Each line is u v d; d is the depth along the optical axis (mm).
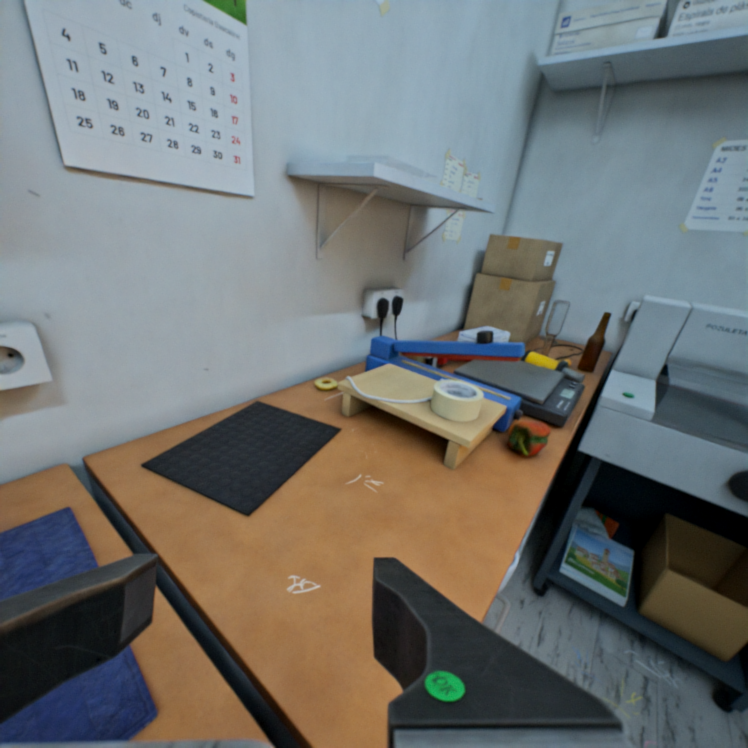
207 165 608
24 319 497
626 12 1160
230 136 621
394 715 62
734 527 1484
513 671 74
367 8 755
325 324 992
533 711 63
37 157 454
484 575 474
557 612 1389
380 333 1127
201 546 468
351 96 800
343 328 1061
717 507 1500
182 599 441
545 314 1774
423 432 800
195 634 454
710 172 1320
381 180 656
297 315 898
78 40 443
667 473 980
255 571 443
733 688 1136
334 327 1027
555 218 1663
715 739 1069
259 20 601
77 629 103
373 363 1012
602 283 1625
